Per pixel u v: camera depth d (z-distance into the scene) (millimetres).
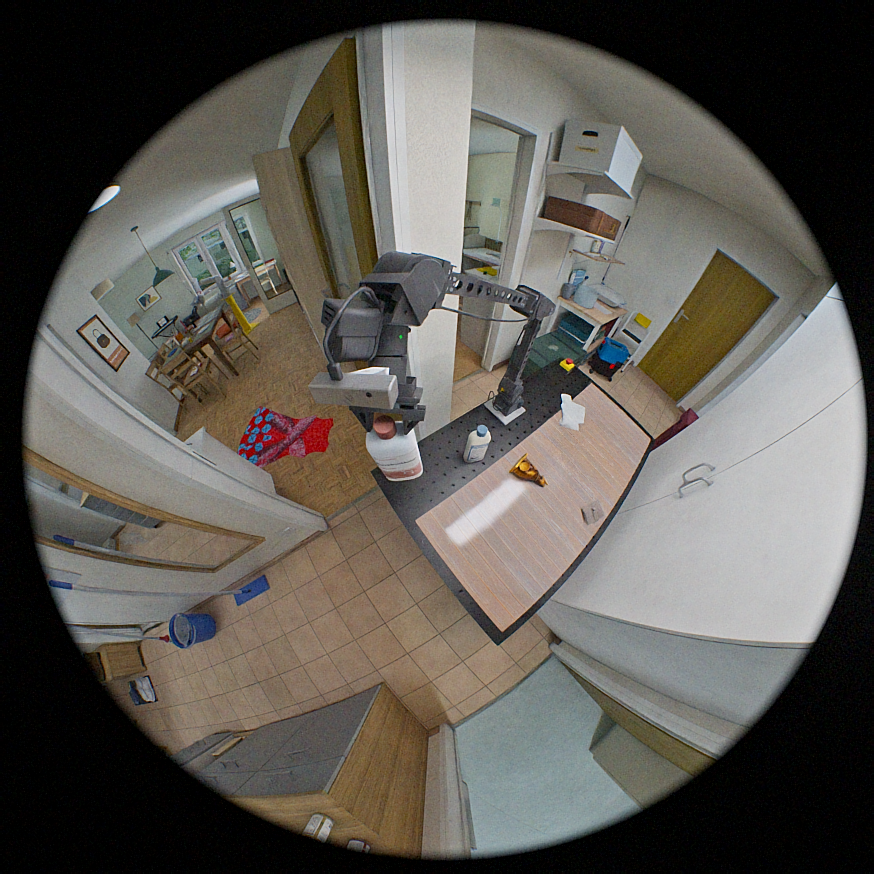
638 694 300
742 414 374
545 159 579
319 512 1398
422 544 679
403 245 400
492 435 902
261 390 2024
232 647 764
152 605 452
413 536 691
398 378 283
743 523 202
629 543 590
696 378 1727
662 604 271
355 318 194
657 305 1701
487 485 789
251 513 723
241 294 3279
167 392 1662
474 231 3181
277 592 1068
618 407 1018
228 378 2158
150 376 1247
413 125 168
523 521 720
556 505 748
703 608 173
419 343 701
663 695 225
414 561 1269
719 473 373
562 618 708
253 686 638
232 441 1670
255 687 638
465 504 752
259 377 2144
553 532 696
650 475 846
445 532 701
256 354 2412
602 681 470
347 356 222
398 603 1125
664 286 1492
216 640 751
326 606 1071
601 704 576
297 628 961
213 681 541
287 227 768
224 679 589
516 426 928
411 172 260
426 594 1162
